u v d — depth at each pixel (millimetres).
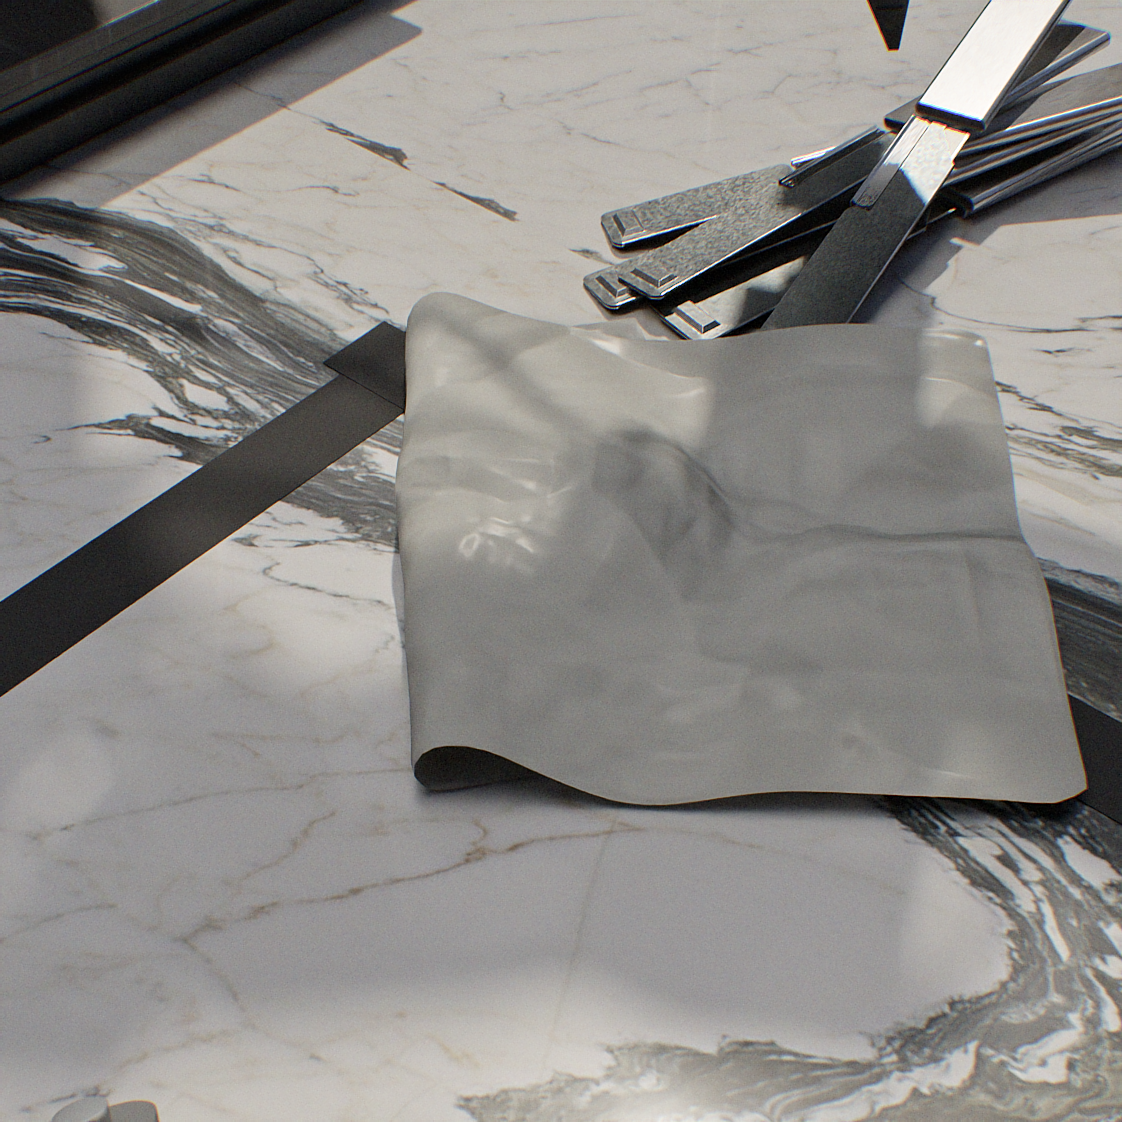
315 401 479
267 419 474
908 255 526
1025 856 362
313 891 359
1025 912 352
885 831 367
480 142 580
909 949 346
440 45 632
